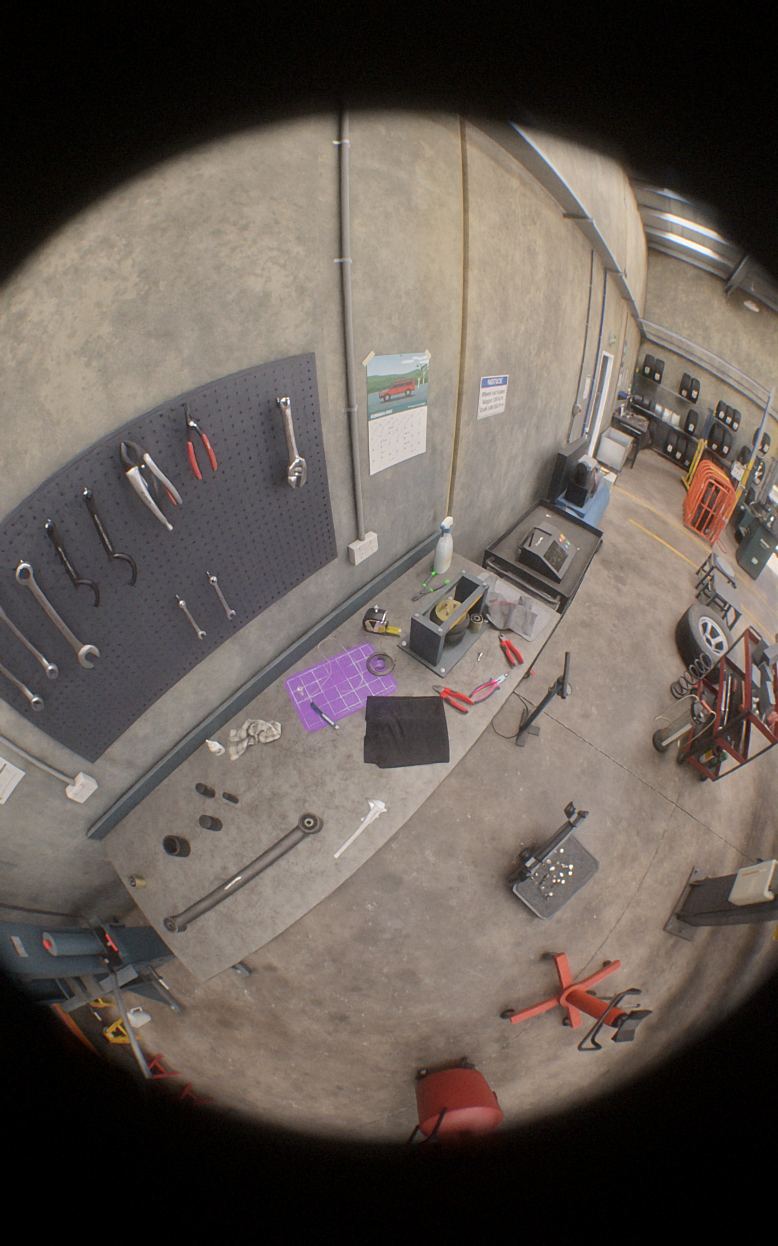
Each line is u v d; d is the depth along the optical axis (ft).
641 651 7.689
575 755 6.166
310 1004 2.935
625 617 8.430
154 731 2.905
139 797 2.895
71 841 2.085
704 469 10.213
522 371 4.581
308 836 2.951
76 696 1.877
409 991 3.255
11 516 0.911
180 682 2.962
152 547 2.027
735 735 4.305
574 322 4.844
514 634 4.471
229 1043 1.690
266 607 3.380
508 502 7.385
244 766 3.393
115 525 1.677
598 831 5.046
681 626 7.567
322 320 1.896
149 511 1.857
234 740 3.479
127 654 2.232
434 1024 2.625
